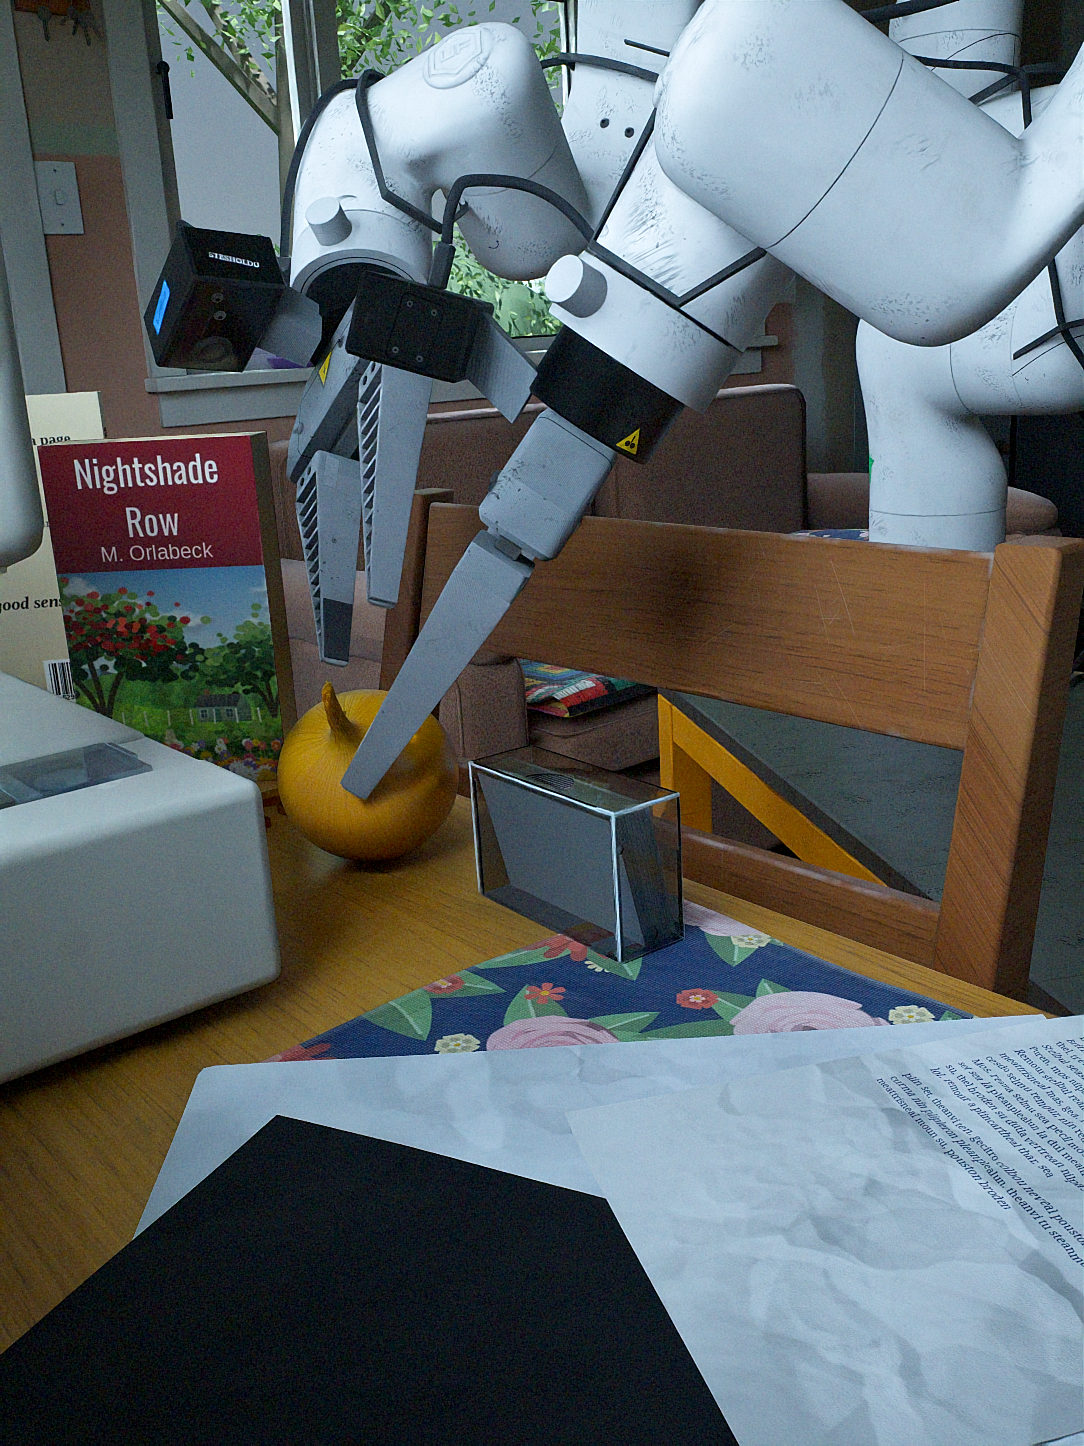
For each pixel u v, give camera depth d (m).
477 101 0.689
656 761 2.169
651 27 0.770
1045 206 0.435
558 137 0.733
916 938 0.562
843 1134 0.393
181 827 0.453
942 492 0.931
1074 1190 0.362
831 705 0.591
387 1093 0.428
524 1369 0.311
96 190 2.302
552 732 1.983
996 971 0.531
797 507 3.003
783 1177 0.375
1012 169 0.439
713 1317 0.322
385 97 0.715
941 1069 0.422
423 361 0.529
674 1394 0.300
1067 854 0.749
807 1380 0.302
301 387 2.598
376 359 0.531
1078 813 0.807
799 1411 0.293
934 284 0.447
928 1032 0.446
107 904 0.441
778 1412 0.293
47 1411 0.307
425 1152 0.394
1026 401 0.884
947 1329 0.315
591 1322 0.324
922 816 0.817
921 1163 0.377
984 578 0.536
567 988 0.491
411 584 0.803
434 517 0.793
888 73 0.426
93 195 2.300
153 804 0.451
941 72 0.872
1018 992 0.546
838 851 0.826
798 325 3.484
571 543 0.709
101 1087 0.443
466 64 0.689
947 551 0.549
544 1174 0.383
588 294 0.512
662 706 1.170
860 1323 0.318
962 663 0.544
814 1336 0.315
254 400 2.540
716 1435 0.289
